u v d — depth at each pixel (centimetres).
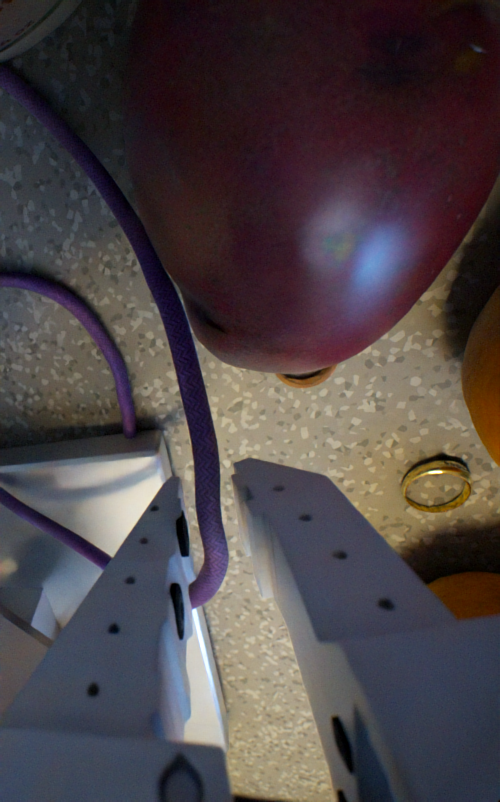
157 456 16.4
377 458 15.4
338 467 16.0
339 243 7.3
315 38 6.1
